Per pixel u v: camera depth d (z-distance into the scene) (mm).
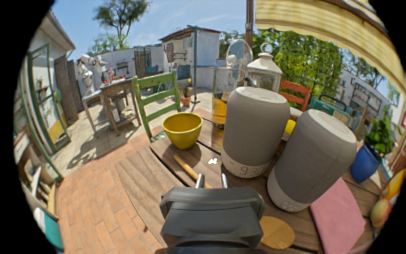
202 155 271
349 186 123
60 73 868
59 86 978
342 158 59
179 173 221
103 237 292
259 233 54
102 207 517
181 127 321
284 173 131
